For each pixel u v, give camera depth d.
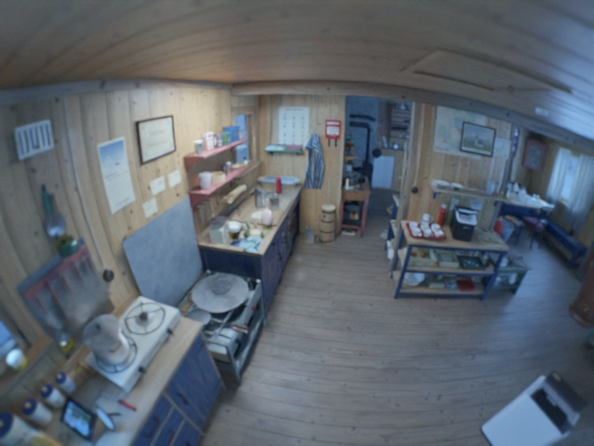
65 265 0.839
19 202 0.592
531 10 0.206
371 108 5.179
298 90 2.292
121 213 1.252
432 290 2.471
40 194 0.699
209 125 2.138
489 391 1.313
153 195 1.530
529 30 0.273
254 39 0.760
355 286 2.823
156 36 0.548
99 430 0.555
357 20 0.532
